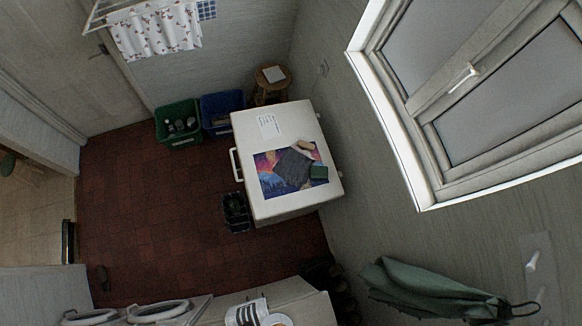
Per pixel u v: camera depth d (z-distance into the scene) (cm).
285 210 108.8
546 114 34.0
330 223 176.4
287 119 125.4
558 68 27.6
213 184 191.2
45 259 134.5
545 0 23.4
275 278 173.2
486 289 47.2
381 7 73.9
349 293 165.5
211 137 199.1
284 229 188.0
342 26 93.3
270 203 108.7
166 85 161.4
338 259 175.5
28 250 131.2
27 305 69.7
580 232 21.9
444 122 70.8
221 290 163.1
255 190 109.7
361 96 96.9
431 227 70.8
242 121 120.9
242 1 115.1
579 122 25.0
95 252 151.3
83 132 171.6
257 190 109.9
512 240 39.3
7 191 141.6
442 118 71.2
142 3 66.4
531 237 32.8
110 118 173.9
